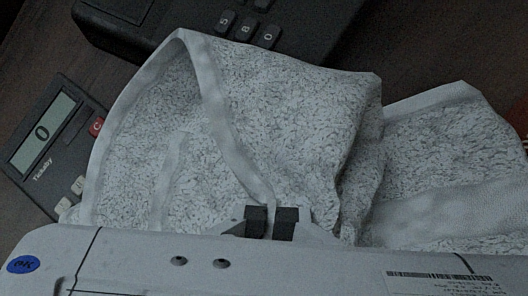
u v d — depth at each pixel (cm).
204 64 21.2
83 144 29.9
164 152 26.9
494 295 13.6
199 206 24.5
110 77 31.2
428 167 22.6
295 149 20.1
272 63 20.5
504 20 23.5
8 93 34.4
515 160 21.3
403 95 24.4
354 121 19.3
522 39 23.2
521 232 20.9
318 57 24.1
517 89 22.9
